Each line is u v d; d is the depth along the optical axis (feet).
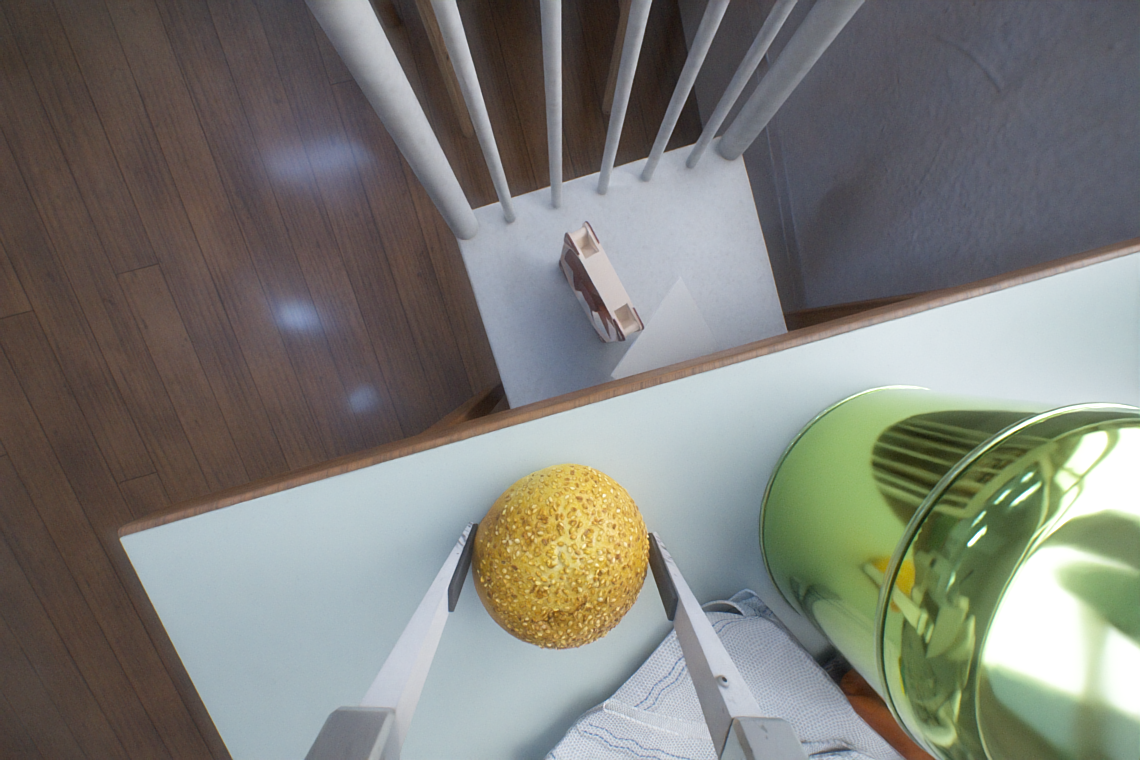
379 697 0.236
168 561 0.421
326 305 2.641
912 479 0.331
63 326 2.474
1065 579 0.262
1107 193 1.002
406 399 2.794
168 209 2.448
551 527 0.355
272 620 0.444
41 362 2.489
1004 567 0.261
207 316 2.565
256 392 2.670
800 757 0.218
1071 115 1.026
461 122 2.426
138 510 2.693
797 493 0.439
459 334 2.770
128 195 2.410
